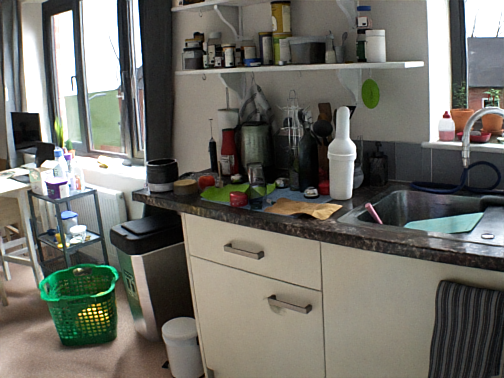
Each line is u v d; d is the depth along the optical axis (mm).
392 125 1922
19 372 1953
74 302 2649
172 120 2639
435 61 1855
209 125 2482
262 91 2166
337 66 1786
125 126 3229
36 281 2886
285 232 1509
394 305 1356
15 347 2169
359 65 1736
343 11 1865
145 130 2486
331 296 1477
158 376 2045
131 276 2284
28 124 3183
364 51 1811
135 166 3143
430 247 1249
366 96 1870
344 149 1669
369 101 1856
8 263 3284
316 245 1475
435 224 1490
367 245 1351
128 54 3117
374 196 1734
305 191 1752
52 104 3844
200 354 2039
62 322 2206
